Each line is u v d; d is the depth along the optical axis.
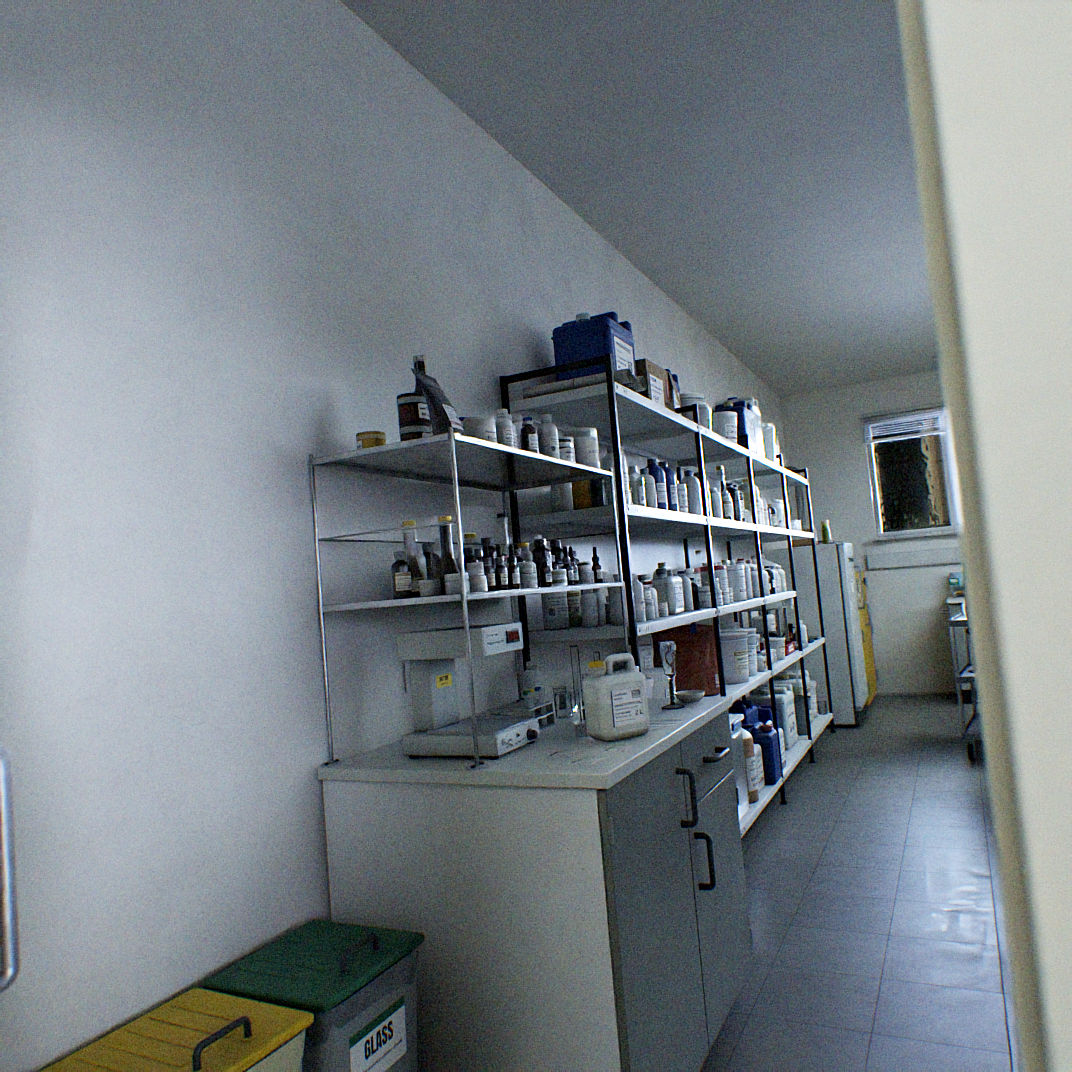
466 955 1.803
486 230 3.102
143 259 1.720
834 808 4.422
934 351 7.156
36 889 1.395
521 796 1.752
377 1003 1.614
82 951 1.453
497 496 2.963
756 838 4.033
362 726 2.180
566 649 3.340
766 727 4.488
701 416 4.089
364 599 2.242
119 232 1.675
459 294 2.872
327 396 2.193
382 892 1.905
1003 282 0.308
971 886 3.229
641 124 3.221
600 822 1.679
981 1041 2.197
